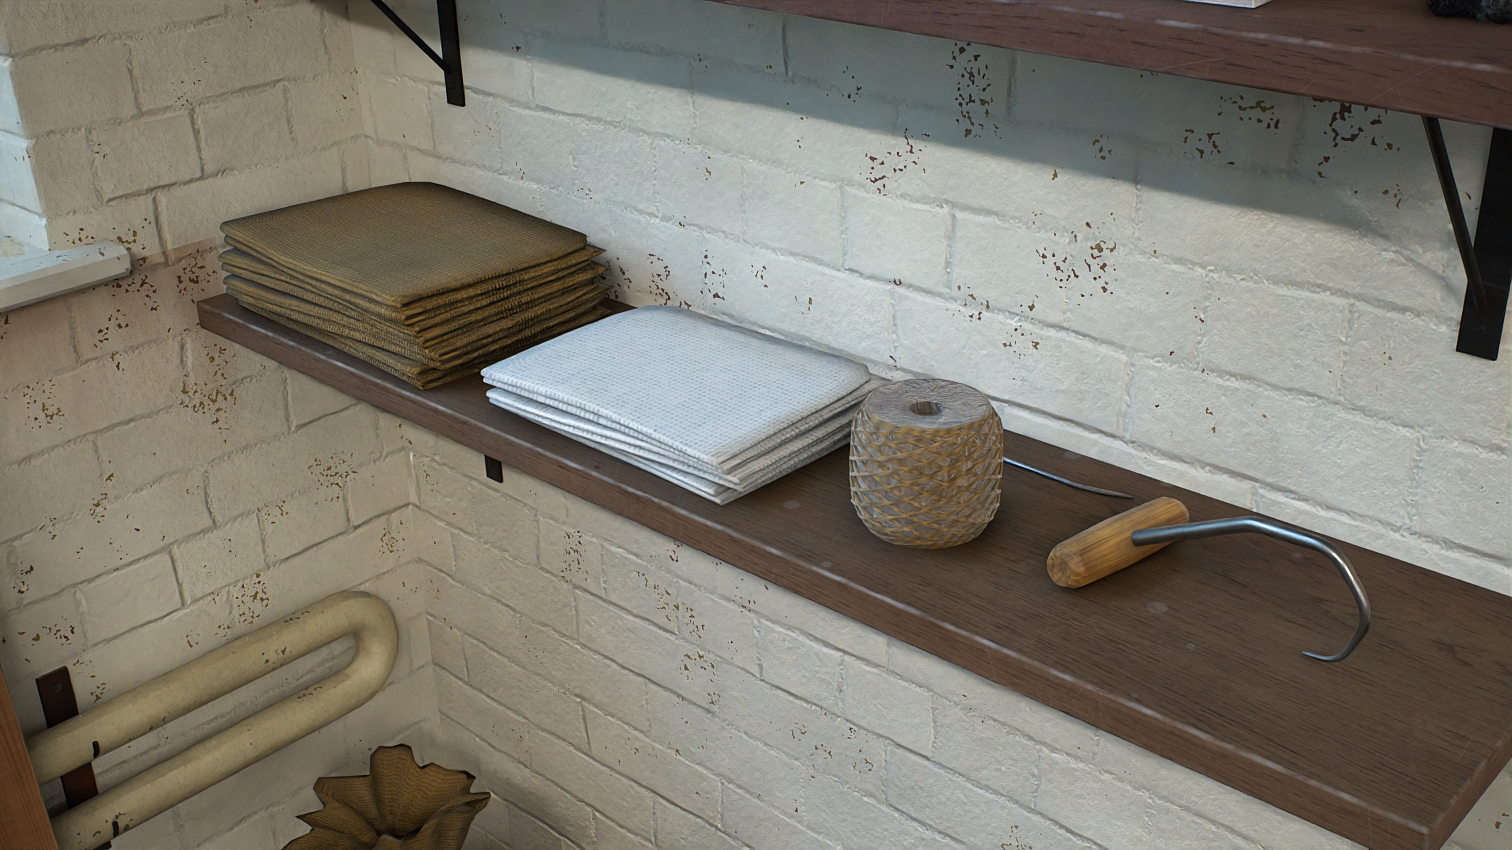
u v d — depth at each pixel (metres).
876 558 1.100
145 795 1.691
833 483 1.200
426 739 2.062
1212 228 1.099
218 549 1.752
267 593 1.816
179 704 1.686
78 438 1.596
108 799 1.673
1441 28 0.800
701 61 1.370
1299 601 1.040
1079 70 1.127
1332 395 1.080
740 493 1.185
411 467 1.909
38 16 1.454
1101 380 1.202
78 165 1.520
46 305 1.534
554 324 1.442
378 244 1.466
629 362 1.313
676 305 1.495
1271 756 0.896
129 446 1.639
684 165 1.426
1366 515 1.092
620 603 1.714
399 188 1.625
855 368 1.293
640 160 1.463
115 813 1.668
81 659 1.665
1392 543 1.086
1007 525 1.138
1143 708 0.940
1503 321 0.985
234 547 1.767
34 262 1.496
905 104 1.240
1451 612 1.024
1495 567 1.042
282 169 1.683
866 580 1.075
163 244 1.607
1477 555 1.048
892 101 1.247
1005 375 1.262
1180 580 1.066
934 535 1.097
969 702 1.409
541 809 1.971
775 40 1.307
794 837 1.645
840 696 1.523
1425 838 0.840
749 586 1.560
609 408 1.233
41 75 1.471
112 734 1.636
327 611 1.811
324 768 1.949
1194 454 1.169
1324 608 1.031
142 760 1.753
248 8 1.605
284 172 1.686
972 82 1.191
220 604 1.774
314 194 1.720
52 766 1.594
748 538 1.130
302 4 1.648
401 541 1.942
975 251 1.241
